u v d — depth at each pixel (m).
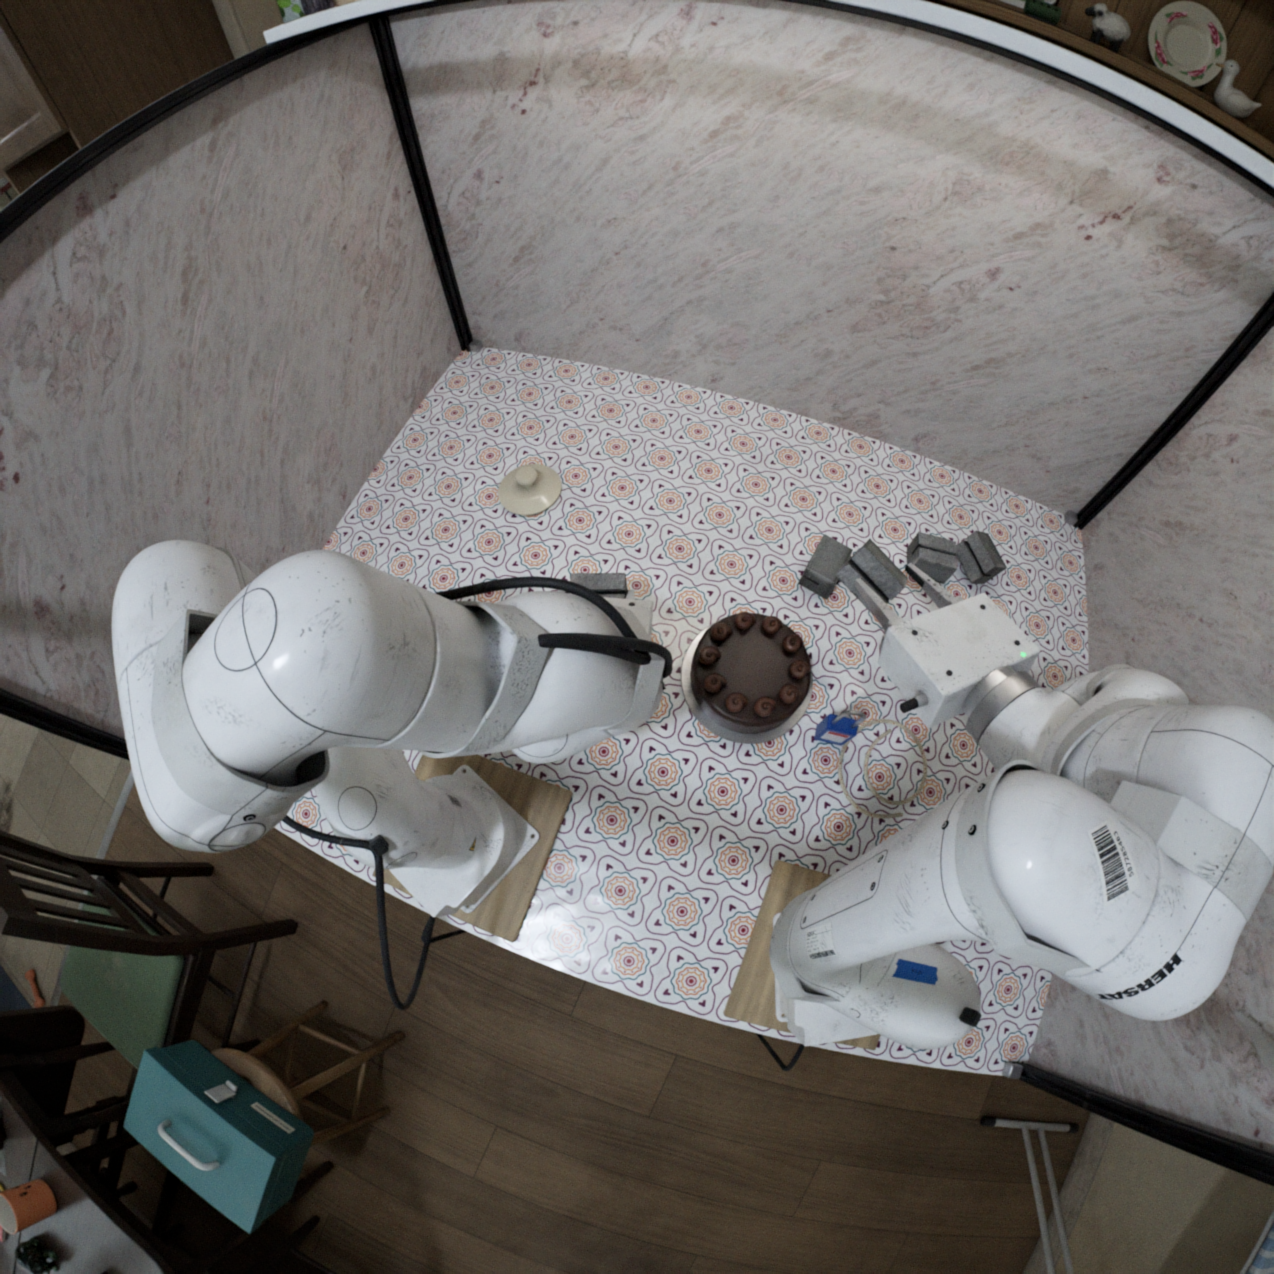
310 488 0.734
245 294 0.490
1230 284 0.351
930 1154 1.004
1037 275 0.496
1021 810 0.187
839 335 0.715
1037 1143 0.966
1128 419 0.590
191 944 0.893
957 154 0.417
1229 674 0.403
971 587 0.752
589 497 0.823
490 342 0.960
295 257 0.531
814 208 0.553
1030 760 0.373
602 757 0.675
